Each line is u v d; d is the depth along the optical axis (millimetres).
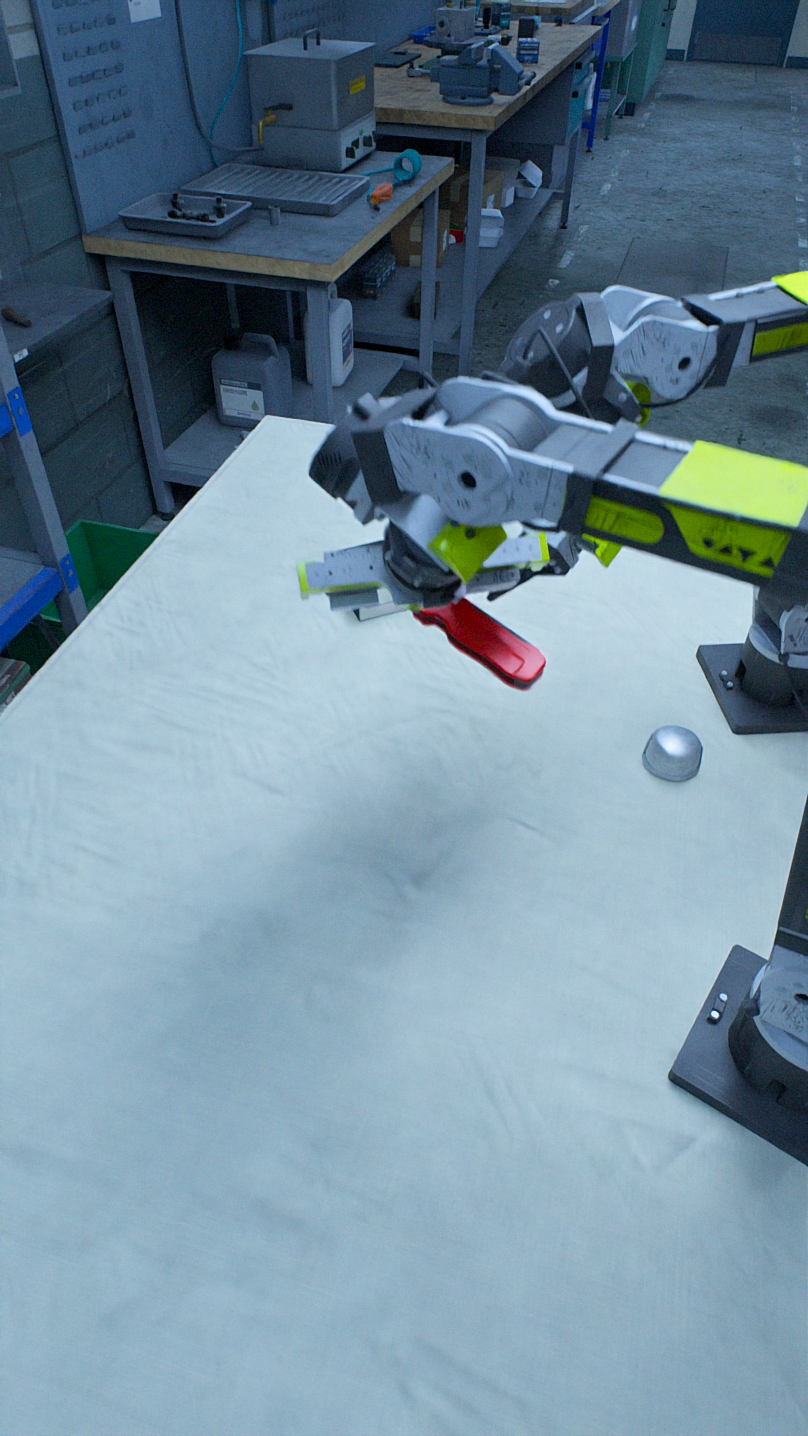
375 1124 667
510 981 754
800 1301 588
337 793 904
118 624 1099
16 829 864
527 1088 688
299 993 743
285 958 767
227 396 2676
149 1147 652
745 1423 541
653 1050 712
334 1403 545
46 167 1957
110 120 2097
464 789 911
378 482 514
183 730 966
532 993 746
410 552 542
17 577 1610
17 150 1865
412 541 540
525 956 772
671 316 673
